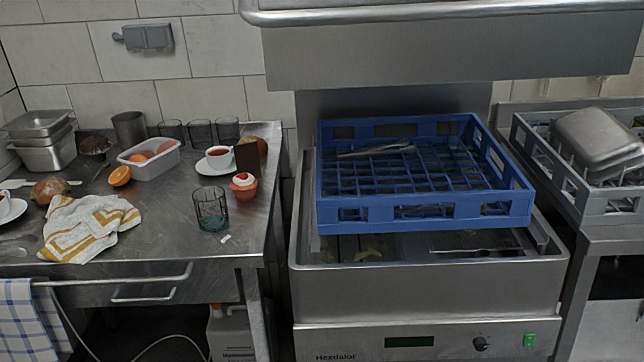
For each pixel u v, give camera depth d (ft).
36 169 5.005
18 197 4.597
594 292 4.587
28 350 3.753
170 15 4.942
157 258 3.651
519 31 2.640
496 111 5.474
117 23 4.982
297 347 3.896
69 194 4.537
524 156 4.747
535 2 2.363
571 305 3.955
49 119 5.215
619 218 3.698
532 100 5.357
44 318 3.895
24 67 5.213
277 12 2.400
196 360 6.389
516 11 2.378
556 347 4.237
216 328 5.649
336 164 4.773
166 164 4.904
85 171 5.015
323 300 3.705
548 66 2.739
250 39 5.066
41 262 3.677
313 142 5.200
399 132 5.337
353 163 4.762
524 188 3.696
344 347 3.896
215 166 4.761
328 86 2.797
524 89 5.343
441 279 3.600
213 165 4.758
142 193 4.543
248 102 5.418
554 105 5.334
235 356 5.772
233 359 5.798
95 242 3.751
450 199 3.610
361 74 2.761
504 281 3.610
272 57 2.711
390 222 3.716
